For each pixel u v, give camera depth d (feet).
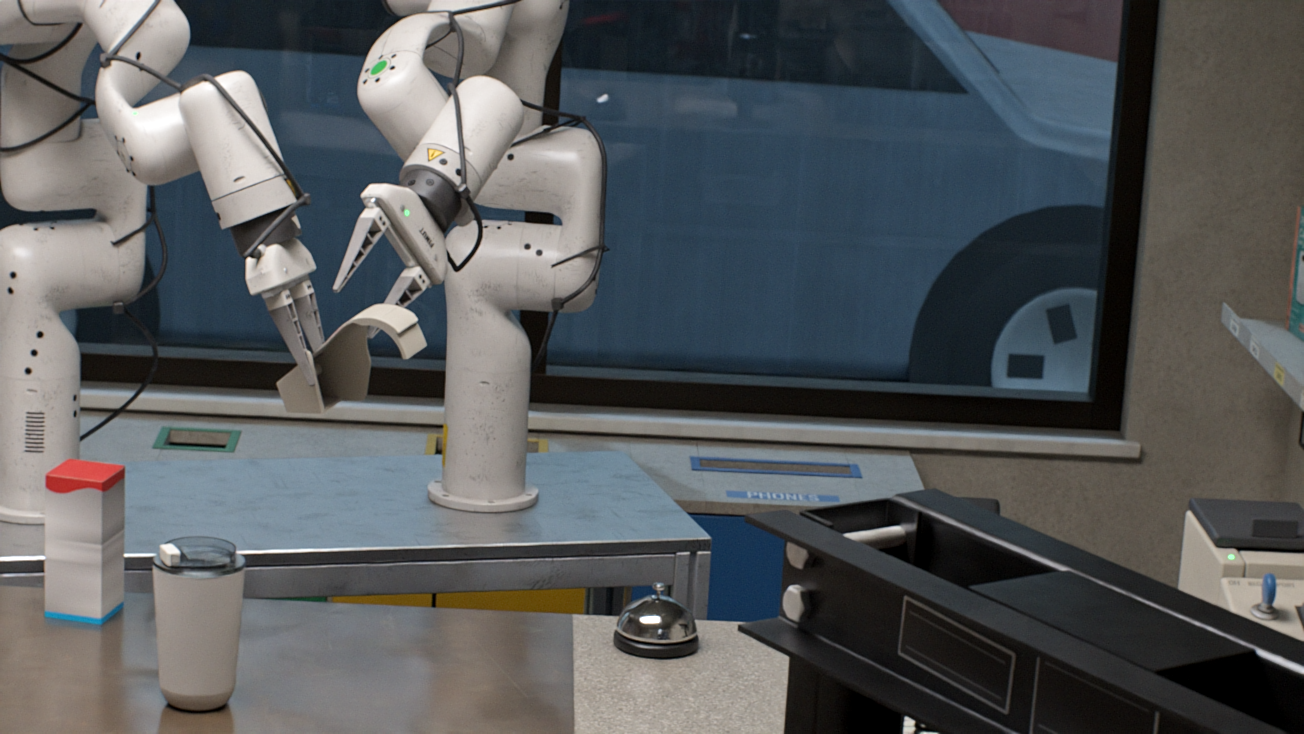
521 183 11.063
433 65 10.367
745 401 15.188
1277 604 8.965
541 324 15.063
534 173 11.046
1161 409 15.091
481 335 11.126
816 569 7.158
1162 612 6.621
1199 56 14.668
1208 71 14.687
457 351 11.186
